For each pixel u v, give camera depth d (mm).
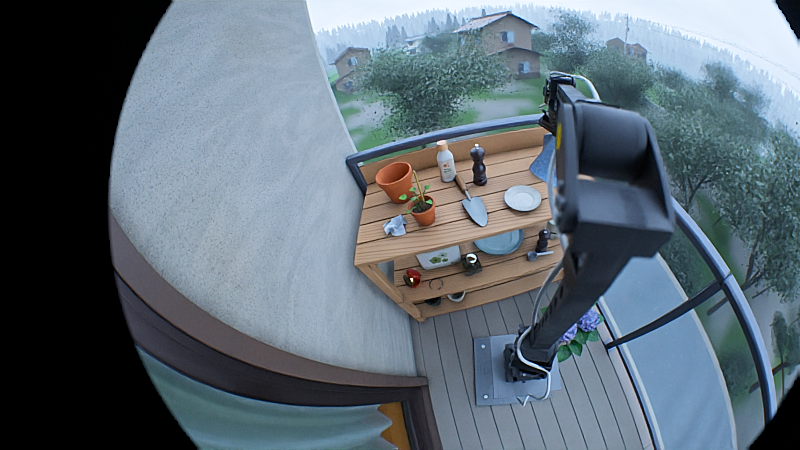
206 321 99
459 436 657
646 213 110
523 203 724
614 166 150
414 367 921
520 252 1004
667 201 107
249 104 275
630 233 108
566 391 765
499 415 729
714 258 317
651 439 363
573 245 128
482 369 907
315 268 481
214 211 188
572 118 149
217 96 171
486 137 900
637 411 561
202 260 143
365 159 844
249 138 288
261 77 300
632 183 163
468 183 845
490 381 858
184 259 105
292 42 403
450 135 873
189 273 109
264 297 270
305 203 501
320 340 390
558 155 178
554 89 432
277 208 377
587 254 140
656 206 113
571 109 153
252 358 153
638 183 151
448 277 950
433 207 658
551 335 261
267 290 285
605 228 112
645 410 496
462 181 809
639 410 560
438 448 605
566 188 126
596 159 151
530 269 934
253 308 230
